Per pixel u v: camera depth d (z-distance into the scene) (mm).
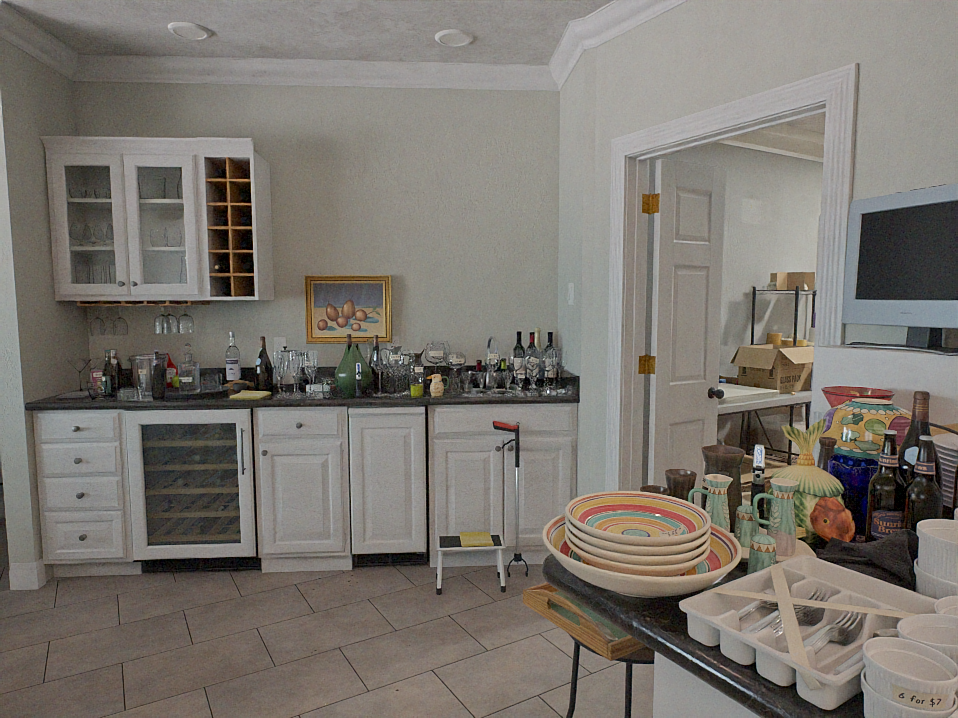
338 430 3142
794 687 788
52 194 3186
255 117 3507
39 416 3036
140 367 3316
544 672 2374
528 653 2502
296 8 2822
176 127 3483
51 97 3231
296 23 2975
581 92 3090
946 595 925
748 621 946
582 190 3088
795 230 5379
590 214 3066
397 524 3188
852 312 1918
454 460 3192
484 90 3578
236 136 3509
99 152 3182
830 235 2065
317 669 2396
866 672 726
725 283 4970
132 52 3318
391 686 2290
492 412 3181
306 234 3587
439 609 2859
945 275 1657
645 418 3365
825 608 920
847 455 1461
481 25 3001
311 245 3595
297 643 2578
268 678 2340
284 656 2484
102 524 3105
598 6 2809
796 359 4304
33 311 3071
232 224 3265
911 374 1697
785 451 4700
